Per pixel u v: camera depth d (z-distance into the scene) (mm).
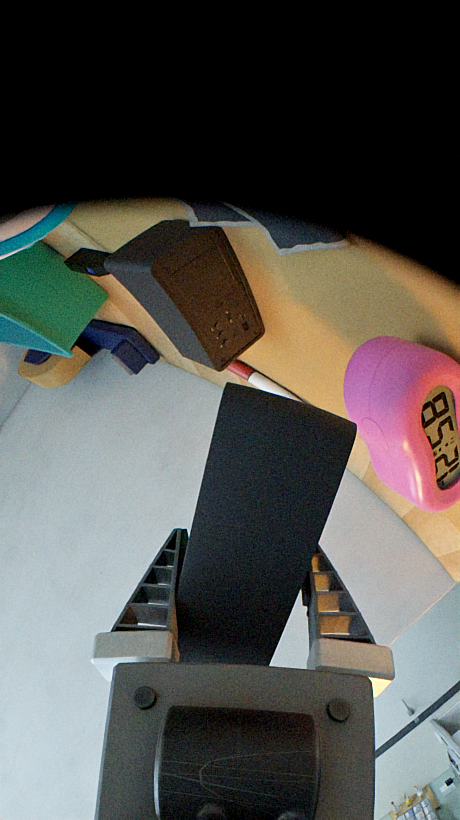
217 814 80
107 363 302
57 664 619
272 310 84
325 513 78
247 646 121
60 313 128
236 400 58
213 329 107
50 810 797
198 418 331
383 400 76
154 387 316
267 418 60
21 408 381
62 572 530
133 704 98
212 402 310
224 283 60
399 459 110
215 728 80
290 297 60
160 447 374
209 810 80
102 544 485
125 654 112
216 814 80
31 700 678
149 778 95
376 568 360
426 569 328
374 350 56
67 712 659
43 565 535
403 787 2590
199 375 281
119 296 123
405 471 117
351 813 83
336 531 358
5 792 832
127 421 362
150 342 228
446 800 2159
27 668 647
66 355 195
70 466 428
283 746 75
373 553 352
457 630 1857
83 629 569
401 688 2259
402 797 2629
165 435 361
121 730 98
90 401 353
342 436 57
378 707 2403
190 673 95
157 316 98
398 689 2273
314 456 65
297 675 89
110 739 98
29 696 675
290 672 89
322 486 72
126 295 119
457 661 1959
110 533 471
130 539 467
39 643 612
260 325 108
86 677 610
